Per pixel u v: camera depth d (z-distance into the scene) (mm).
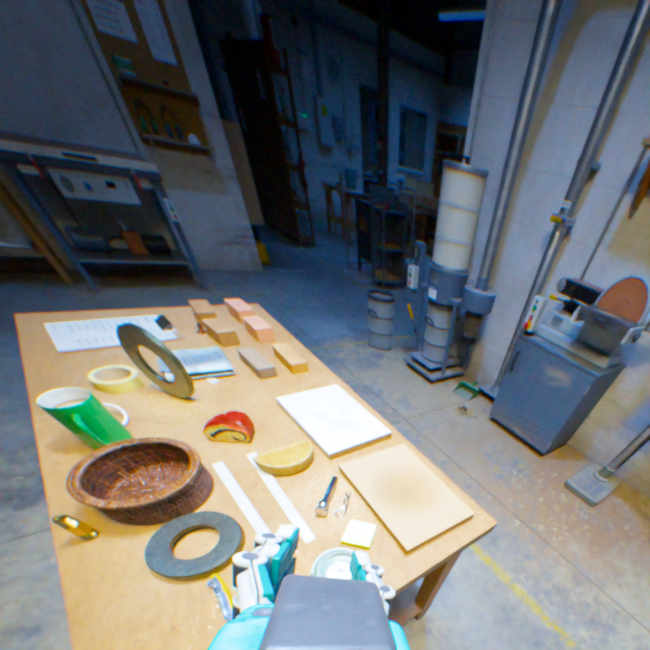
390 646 60
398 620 1059
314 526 498
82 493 397
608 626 1427
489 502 1834
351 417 681
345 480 577
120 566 405
